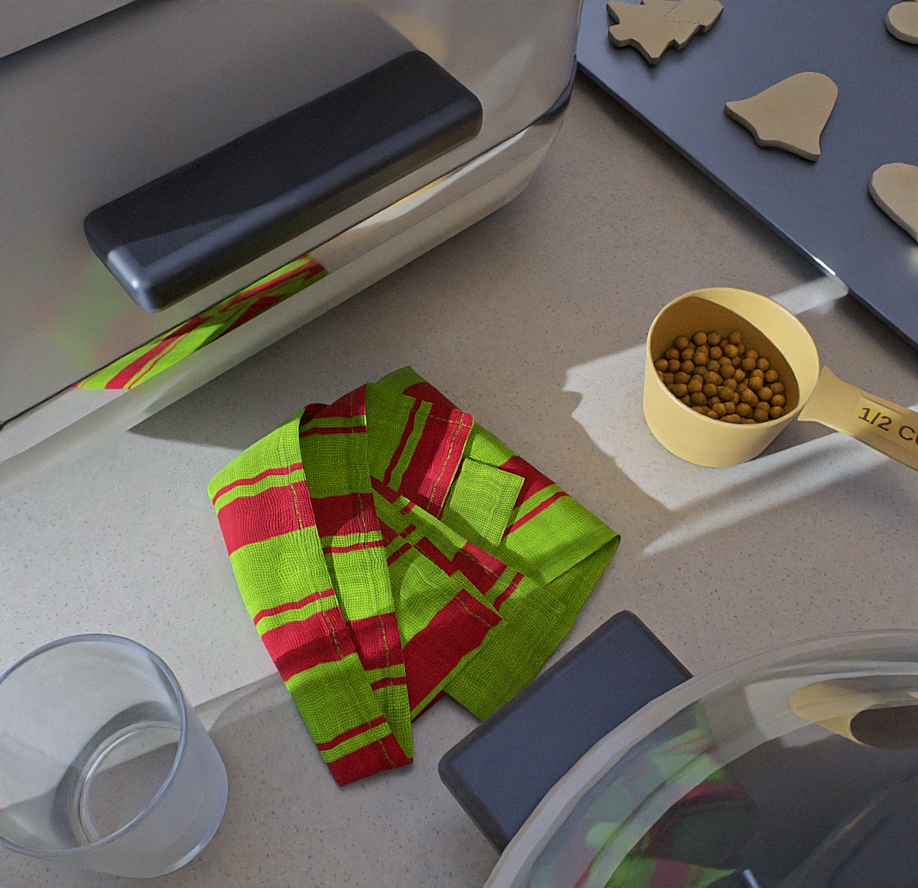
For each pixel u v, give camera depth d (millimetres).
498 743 288
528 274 477
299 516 382
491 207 444
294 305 390
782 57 564
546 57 386
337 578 374
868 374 452
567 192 506
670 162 519
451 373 446
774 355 429
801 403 394
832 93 538
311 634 367
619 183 510
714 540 406
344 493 394
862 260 486
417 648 365
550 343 456
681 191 509
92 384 342
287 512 382
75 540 399
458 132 320
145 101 277
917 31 568
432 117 314
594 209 501
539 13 363
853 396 391
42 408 335
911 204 497
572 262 482
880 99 547
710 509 414
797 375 415
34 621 381
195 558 397
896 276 481
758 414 416
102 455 420
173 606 386
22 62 248
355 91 319
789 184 512
